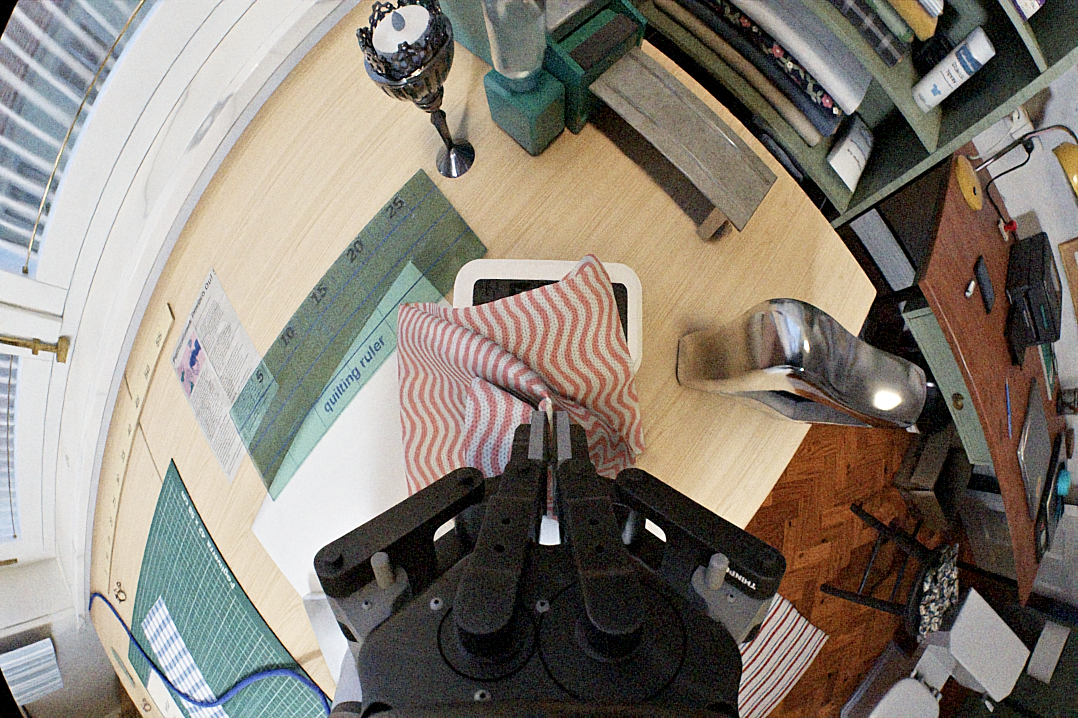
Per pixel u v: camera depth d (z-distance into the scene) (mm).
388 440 299
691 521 99
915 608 700
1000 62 244
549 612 74
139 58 179
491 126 322
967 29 323
